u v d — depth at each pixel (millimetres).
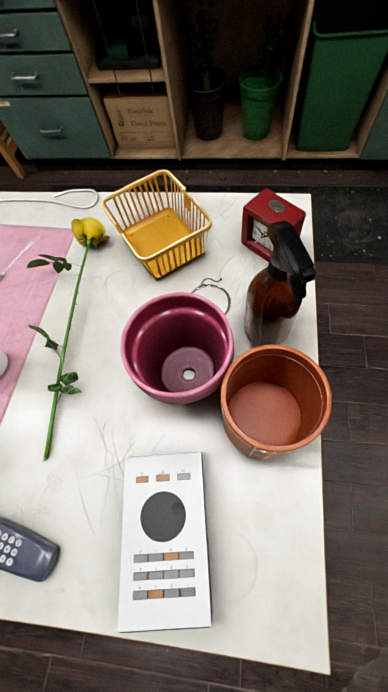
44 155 1881
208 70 1685
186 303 414
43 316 552
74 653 1073
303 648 354
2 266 603
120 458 449
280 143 1795
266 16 1673
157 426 463
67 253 603
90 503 429
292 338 499
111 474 442
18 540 398
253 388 465
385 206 1705
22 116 1682
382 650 1015
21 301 568
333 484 1208
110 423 470
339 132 1638
